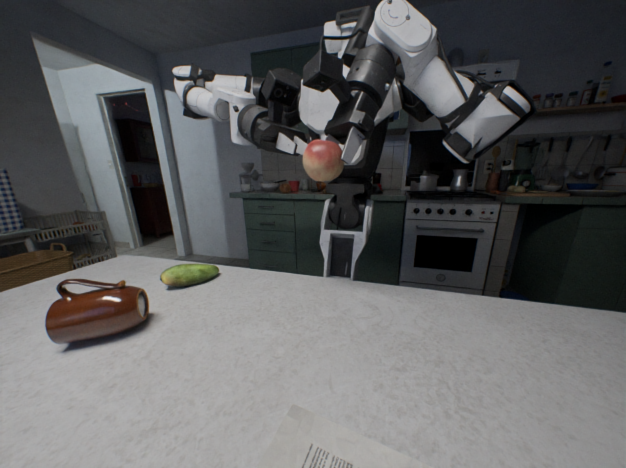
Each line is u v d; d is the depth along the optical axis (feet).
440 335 1.414
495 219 5.108
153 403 1.011
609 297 5.000
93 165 10.391
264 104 2.502
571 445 0.849
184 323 1.549
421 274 5.863
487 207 5.086
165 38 7.260
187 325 1.528
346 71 1.993
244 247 9.447
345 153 1.337
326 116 2.111
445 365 1.194
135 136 11.698
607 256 4.816
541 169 6.152
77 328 1.275
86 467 0.797
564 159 5.924
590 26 5.321
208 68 7.861
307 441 0.860
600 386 1.079
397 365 1.195
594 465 0.793
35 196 5.641
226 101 2.070
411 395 1.035
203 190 9.227
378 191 5.824
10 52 5.174
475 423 0.920
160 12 6.117
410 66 1.358
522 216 6.629
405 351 1.288
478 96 1.349
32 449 0.853
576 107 5.320
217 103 1.977
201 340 1.388
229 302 1.798
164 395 1.046
